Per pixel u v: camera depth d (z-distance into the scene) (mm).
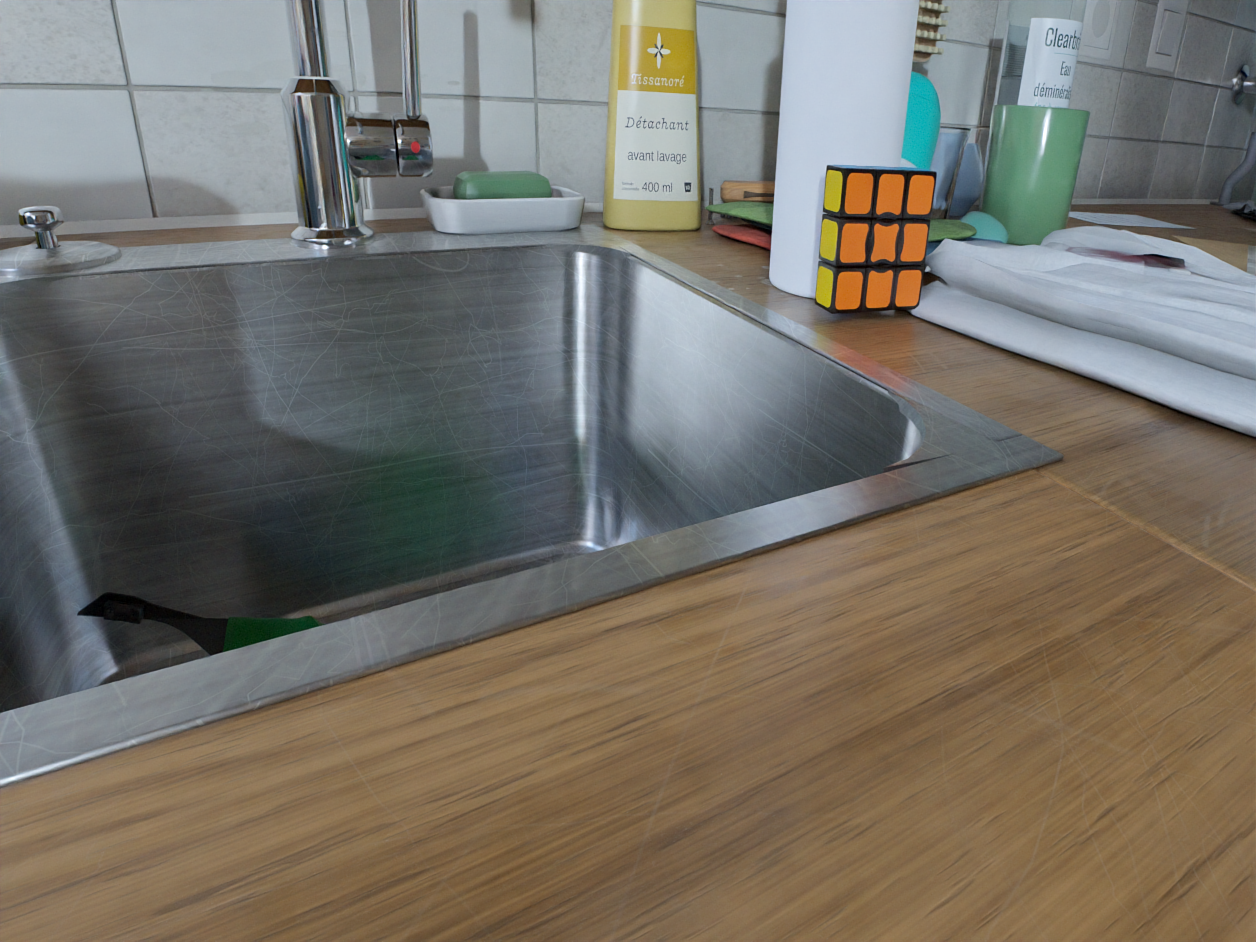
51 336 358
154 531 406
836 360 288
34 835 93
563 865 94
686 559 156
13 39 421
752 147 711
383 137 441
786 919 89
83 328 365
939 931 89
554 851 96
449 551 503
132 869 90
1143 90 1005
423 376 462
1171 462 220
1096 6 901
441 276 451
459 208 488
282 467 433
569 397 518
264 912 86
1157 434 240
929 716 121
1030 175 570
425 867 93
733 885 93
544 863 94
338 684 120
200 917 85
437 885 91
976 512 185
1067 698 126
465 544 508
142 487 397
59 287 355
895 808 104
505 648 130
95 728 107
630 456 492
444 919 87
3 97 427
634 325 467
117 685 115
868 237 338
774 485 333
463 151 576
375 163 444
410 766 106
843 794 106
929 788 108
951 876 95
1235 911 92
